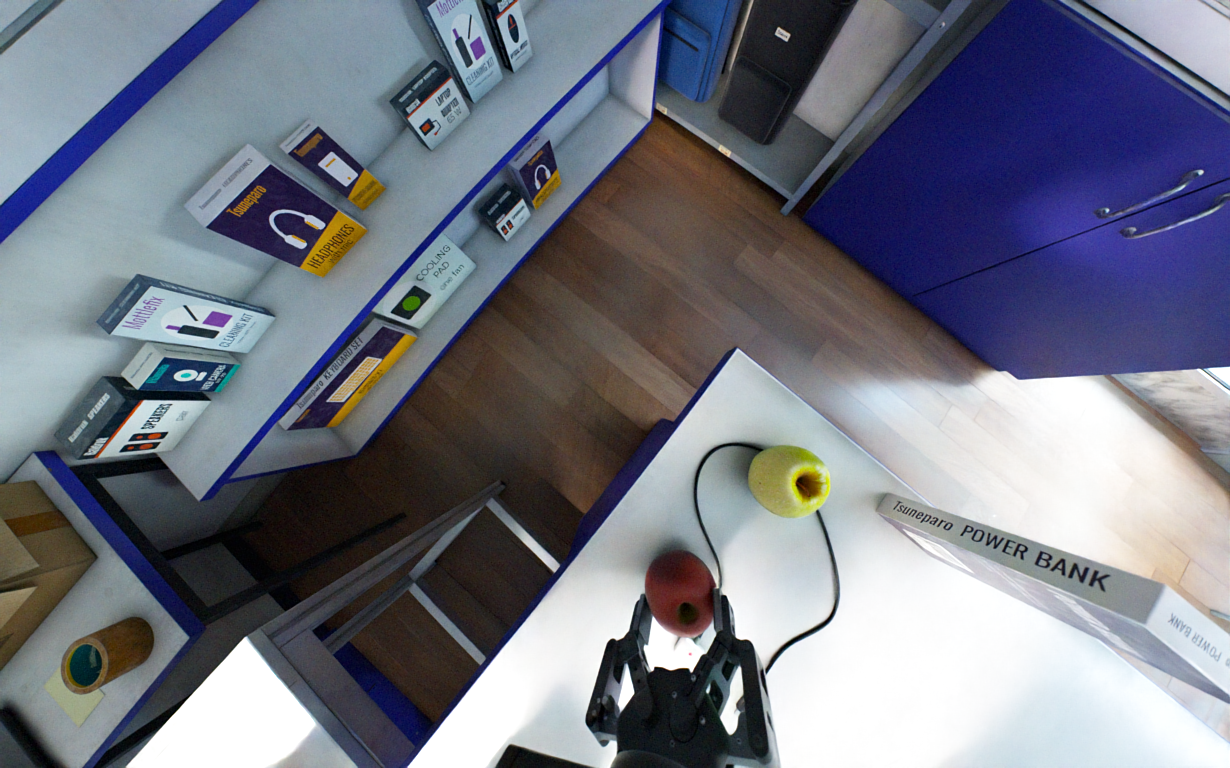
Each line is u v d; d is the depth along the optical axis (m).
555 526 1.060
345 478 1.077
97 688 0.414
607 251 1.184
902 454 1.089
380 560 0.505
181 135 0.440
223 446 0.603
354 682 0.354
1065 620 0.193
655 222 1.200
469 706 0.280
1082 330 0.793
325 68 0.523
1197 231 0.535
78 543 0.476
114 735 0.455
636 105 1.145
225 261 0.579
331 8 0.481
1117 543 1.046
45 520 0.469
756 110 1.001
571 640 0.288
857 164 0.860
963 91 0.605
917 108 0.675
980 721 0.277
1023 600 0.217
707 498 0.305
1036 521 1.057
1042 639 0.286
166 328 0.493
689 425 0.314
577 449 1.093
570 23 0.734
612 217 1.202
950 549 0.238
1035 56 0.511
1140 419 1.104
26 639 0.460
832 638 0.288
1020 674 0.282
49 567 0.436
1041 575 0.174
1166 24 0.425
